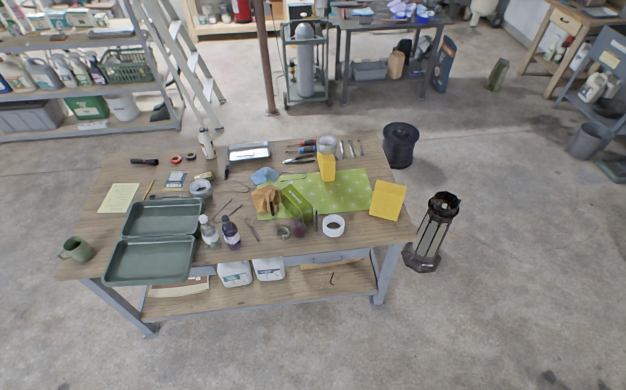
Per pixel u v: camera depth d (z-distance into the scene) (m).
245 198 1.660
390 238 1.500
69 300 2.210
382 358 1.967
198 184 1.688
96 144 3.276
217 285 2.033
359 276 2.071
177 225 1.542
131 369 1.931
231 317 2.132
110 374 1.914
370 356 1.975
